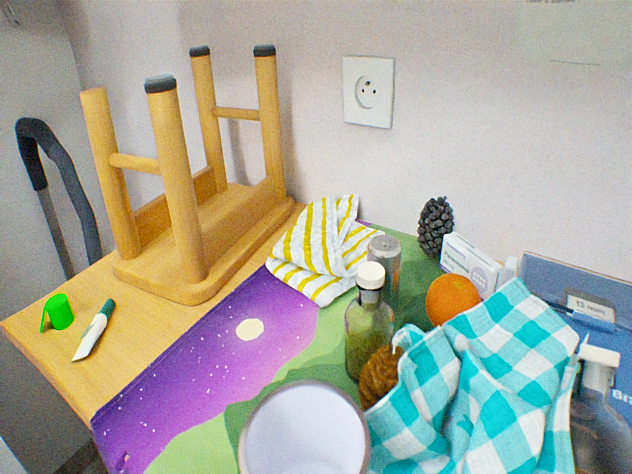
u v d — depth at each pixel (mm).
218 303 482
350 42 539
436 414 306
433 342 325
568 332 334
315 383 277
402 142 553
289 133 662
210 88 627
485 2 425
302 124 640
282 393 274
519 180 482
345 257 511
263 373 391
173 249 550
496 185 501
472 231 544
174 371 396
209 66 615
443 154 526
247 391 374
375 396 316
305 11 559
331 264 479
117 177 485
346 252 521
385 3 491
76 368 399
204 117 640
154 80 376
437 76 491
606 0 367
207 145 661
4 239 932
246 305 476
